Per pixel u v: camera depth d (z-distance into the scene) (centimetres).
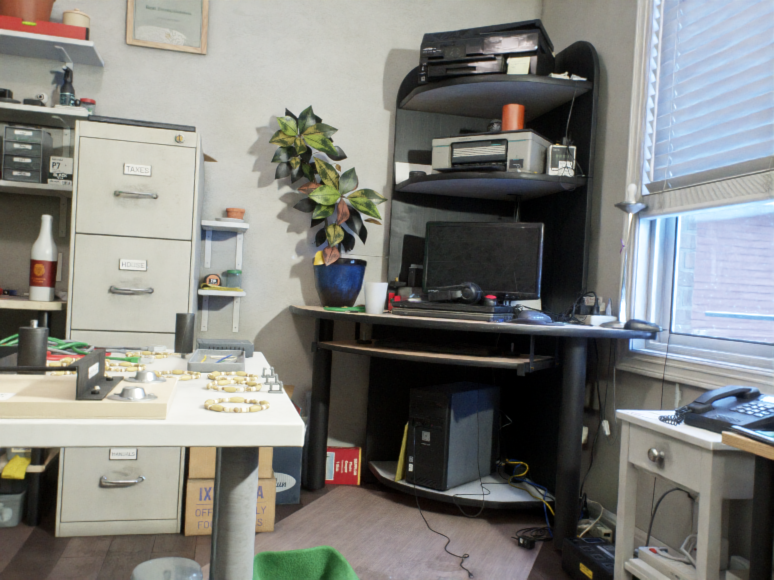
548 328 221.8
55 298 245.6
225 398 81.9
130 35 293.1
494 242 280.6
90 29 291.7
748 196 197.4
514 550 237.3
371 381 307.4
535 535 252.7
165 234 234.3
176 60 299.6
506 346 320.5
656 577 175.5
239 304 307.5
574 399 233.4
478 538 246.9
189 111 301.2
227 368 107.8
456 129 319.9
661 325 249.4
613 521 254.6
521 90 276.0
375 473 292.4
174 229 234.9
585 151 272.1
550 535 253.7
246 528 75.7
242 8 305.2
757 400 173.1
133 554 217.7
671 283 245.8
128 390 71.6
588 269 281.9
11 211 286.6
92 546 222.6
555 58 301.2
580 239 272.3
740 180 200.9
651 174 240.2
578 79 269.4
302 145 288.6
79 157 227.8
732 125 208.0
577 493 234.8
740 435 147.6
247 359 129.3
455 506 282.3
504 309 250.2
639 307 249.9
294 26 310.5
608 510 259.9
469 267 284.2
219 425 70.6
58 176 267.0
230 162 305.6
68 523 229.7
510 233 278.2
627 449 188.4
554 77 265.9
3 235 286.1
